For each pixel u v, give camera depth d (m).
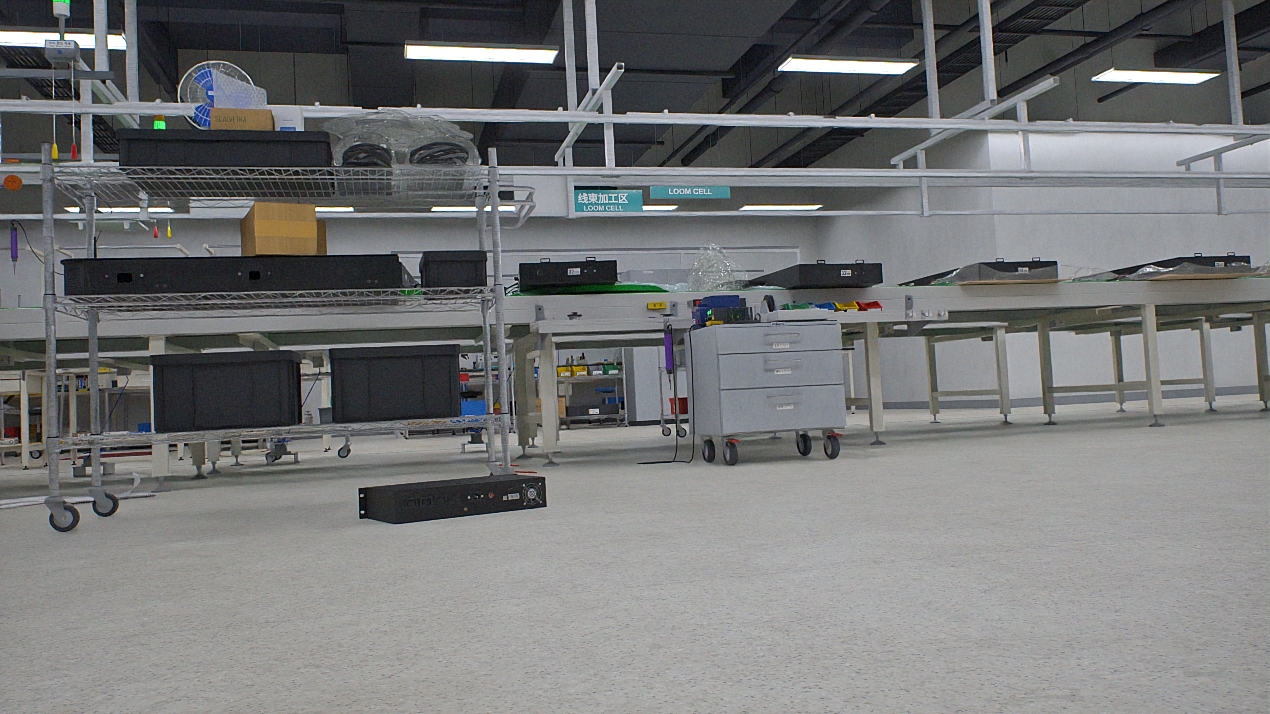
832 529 2.021
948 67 10.526
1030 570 1.474
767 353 4.067
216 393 2.953
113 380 12.409
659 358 7.683
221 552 2.151
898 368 13.314
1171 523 1.868
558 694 0.964
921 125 5.623
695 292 4.798
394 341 5.336
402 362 3.085
